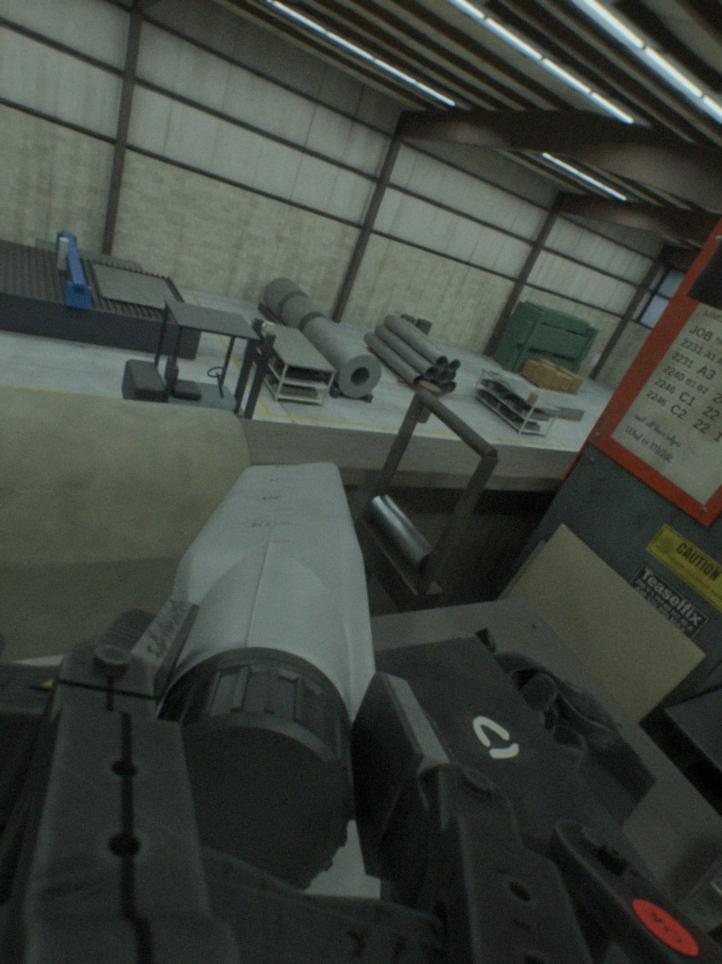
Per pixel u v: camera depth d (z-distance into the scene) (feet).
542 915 0.179
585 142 36.462
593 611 3.463
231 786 0.312
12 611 2.500
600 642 3.395
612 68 25.667
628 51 22.045
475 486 2.431
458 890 0.184
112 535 2.518
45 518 2.317
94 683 0.234
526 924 0.172
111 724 0.183
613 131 34.820
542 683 2.126
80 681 0.231
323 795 0.318
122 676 0.248
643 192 53.988
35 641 2.642
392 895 0.278
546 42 26.869
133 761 0.170
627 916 0.233
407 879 0.273
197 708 0.324
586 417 66.104
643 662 3.184
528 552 4.017
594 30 20.945
